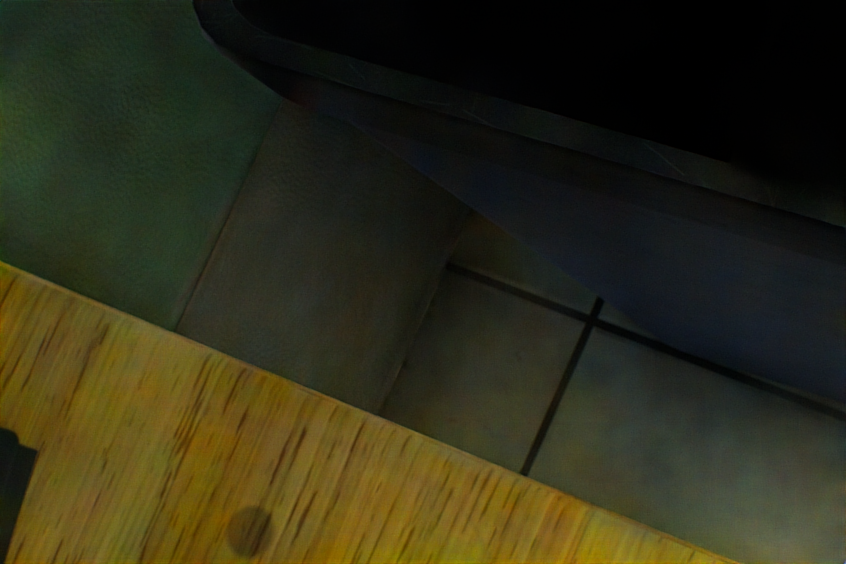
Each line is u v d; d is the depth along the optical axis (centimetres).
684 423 100.5
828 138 101.5
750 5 101.7
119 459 59.2
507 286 105.5
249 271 91.1
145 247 83.9
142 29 79.1
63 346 60.8
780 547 97.4
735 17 100.6
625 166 59.3
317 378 99.3
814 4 103.5
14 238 76.6
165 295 86.3
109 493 59.0
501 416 103.7
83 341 60.6
